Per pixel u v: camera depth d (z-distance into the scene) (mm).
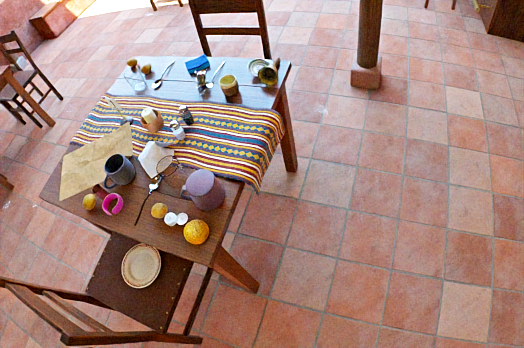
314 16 2666
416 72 2072
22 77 2328
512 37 2122
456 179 1576
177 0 3414
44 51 3585
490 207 1445
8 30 3216
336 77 2162
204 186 828
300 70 2265
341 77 2155
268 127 1025
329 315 1333
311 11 2725
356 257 1460
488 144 1652
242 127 1037
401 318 1258
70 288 1601
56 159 2245
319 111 2010
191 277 1545
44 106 2745
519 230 1337
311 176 1755
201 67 1251
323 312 1347
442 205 1513
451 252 1371
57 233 1839
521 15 1919
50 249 1778
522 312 1119
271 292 1442
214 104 1126
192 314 1246
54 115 2604
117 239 1221
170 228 877
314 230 1578
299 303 1388
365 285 1377
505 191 1470
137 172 1016
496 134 1677
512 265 1254
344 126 1909
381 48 2273
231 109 1095
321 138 1888
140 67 1375
